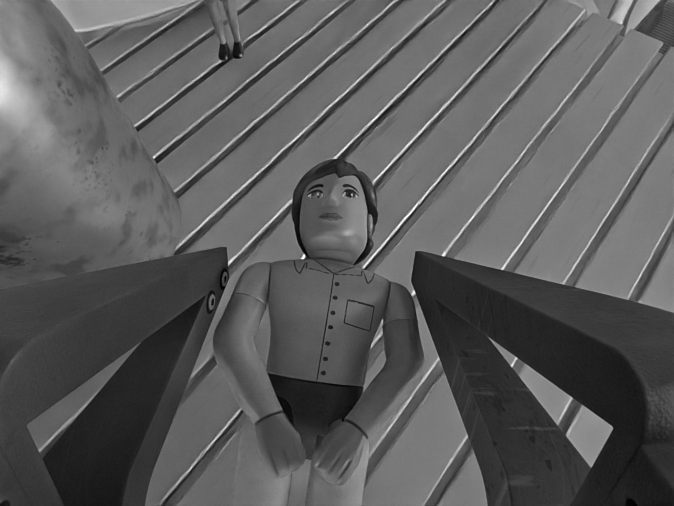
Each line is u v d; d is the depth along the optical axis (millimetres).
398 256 396
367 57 509
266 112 475
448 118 467
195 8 558
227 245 403
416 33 544
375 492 314
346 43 521
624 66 498
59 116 233
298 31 531
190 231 410
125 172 298
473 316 86
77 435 77
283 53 516
